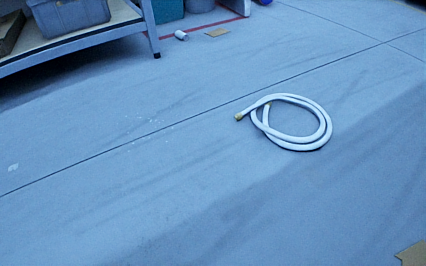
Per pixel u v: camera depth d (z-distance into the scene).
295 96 0.794
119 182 0.592
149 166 0.626
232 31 1.284
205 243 0.473
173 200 0.548
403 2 1.767
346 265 0.422
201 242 0.475
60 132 0.745
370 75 0.905
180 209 0.531
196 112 0.782
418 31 1.274
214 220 0.508
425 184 0.533
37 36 0.906
